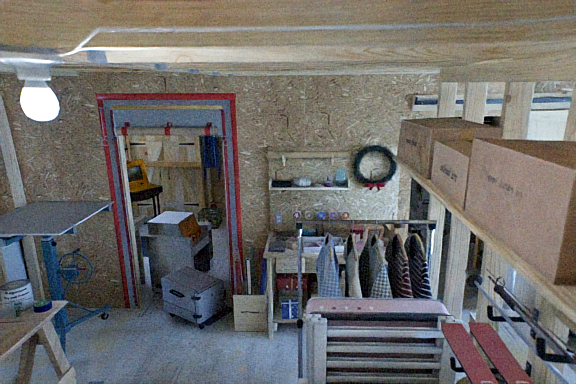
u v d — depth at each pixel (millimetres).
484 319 1803
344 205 4089
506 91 1555
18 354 3829
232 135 3955
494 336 1577
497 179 1003
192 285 4117
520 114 1561
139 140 7153
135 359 3689
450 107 2347
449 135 1569
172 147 7166
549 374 1395
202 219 7173
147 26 815
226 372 3505
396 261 2291
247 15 803
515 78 1491
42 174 4131
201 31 814
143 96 3883
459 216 1195
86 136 4010
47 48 835
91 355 3758
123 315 4386
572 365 1129
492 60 1950
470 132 1564
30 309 3095
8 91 3921
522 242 888
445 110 2353
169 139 7130
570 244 758
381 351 1954
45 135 4021
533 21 783
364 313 1981
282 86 3817
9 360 3759
